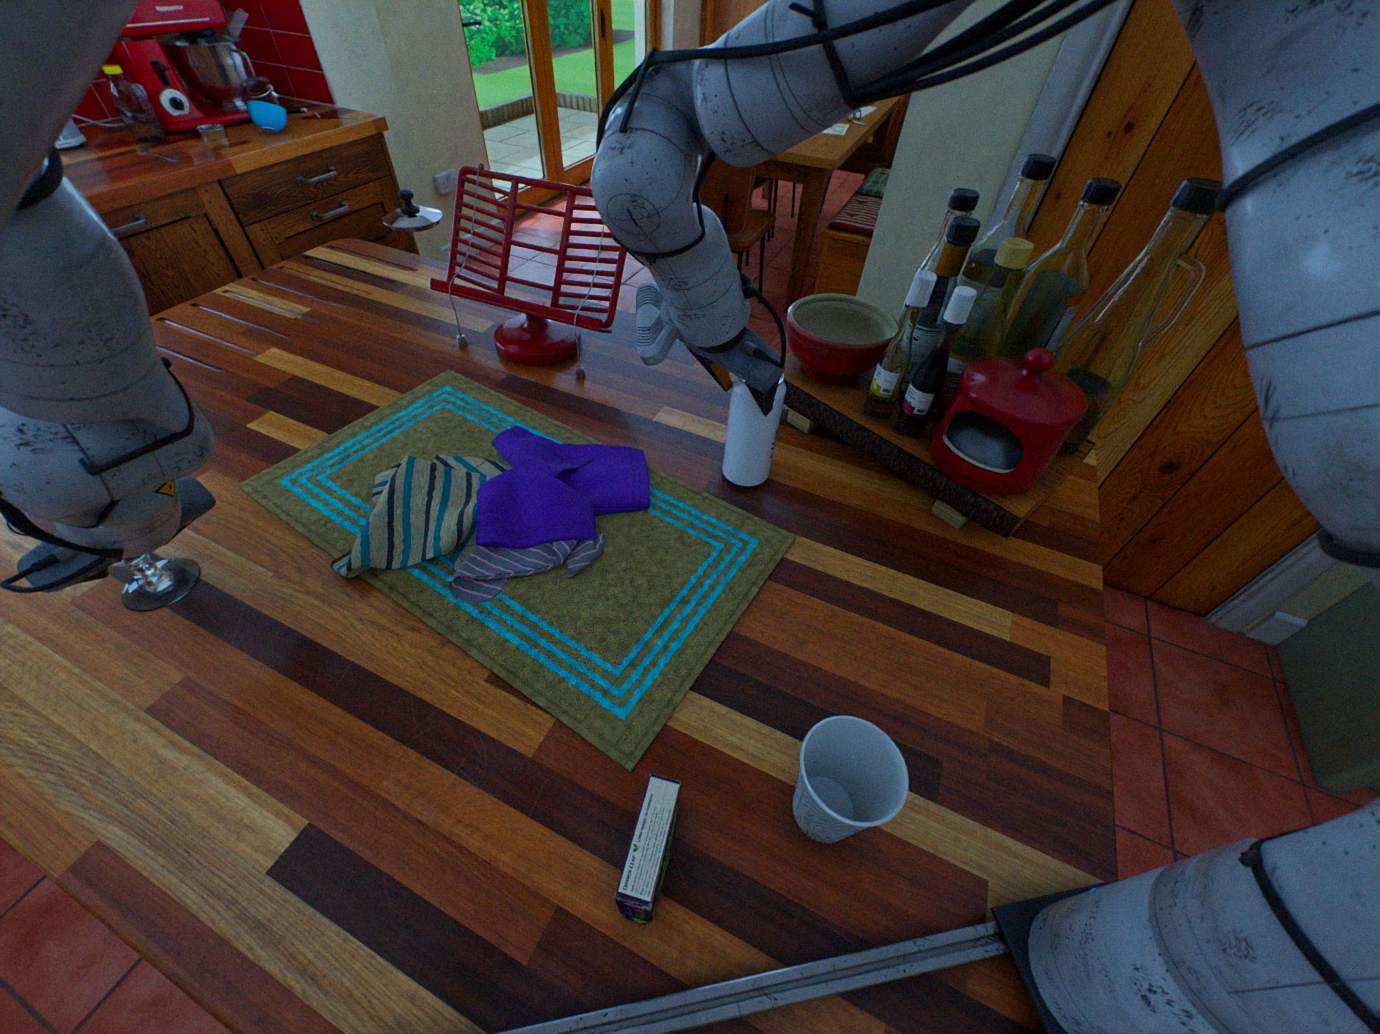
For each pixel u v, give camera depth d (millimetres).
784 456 833
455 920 440
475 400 894
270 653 589
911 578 686
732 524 731
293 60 2067
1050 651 623
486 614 626
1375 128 194
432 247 2726
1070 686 595
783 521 744
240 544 686
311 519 712
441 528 672
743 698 574
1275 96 223
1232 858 270
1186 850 1307
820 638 625
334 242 1292
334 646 597
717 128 335
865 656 611
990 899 462
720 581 668
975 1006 416
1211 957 278
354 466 781
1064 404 613
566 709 555
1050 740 555
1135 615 1754
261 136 1831
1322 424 205
